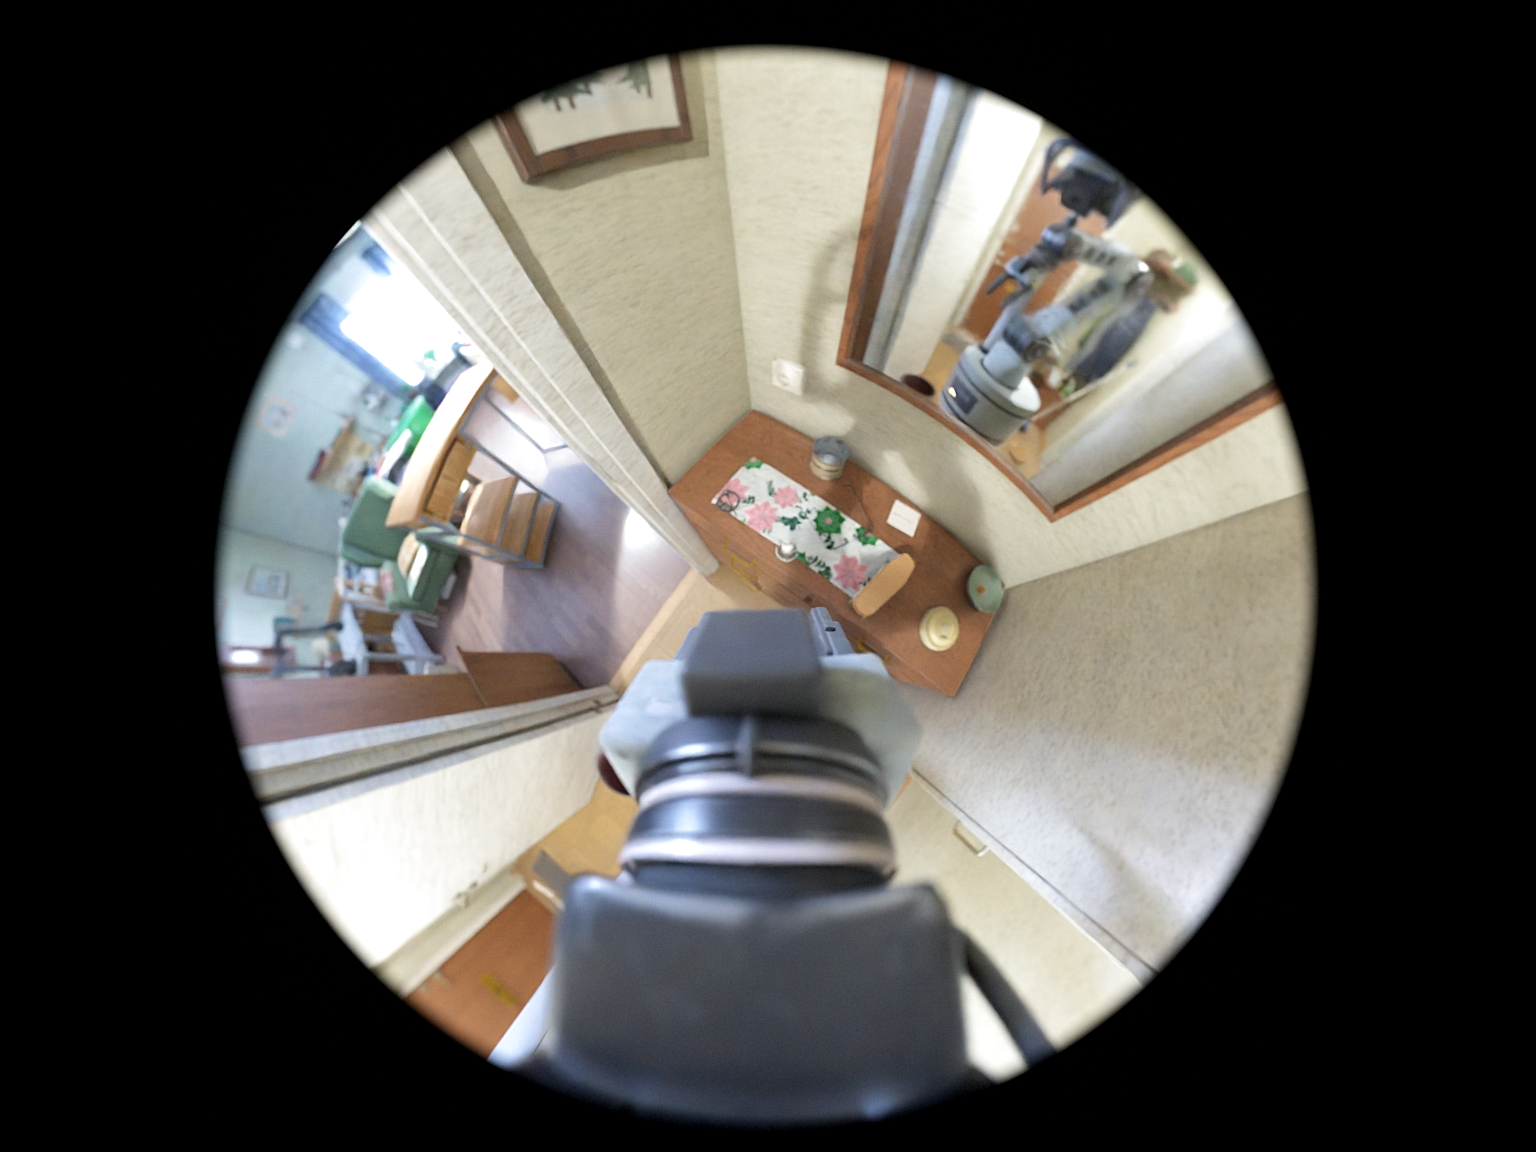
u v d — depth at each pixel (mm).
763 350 513
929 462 531
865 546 653
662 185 109
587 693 1153
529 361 205
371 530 813
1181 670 102
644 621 1443
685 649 137
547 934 758
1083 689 250
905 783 1188
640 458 535
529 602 1485
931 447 491
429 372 1298
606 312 236
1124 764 125
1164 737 93
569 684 1259
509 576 1526
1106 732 173
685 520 888
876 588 585
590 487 1612
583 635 1438
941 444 464
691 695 58
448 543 1001
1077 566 382
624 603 1464
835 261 233
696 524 863
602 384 336
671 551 1506
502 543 1299
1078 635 313
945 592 628
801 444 709
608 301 222
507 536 1305
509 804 534
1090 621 295
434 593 1281
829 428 656
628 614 1452
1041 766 247
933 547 649
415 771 229
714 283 314
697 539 1056
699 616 1440
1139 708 141
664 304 292
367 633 1097
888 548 650
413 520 560
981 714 470
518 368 199
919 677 656
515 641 1441
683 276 264
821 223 177
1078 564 376
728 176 129
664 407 496
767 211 179
